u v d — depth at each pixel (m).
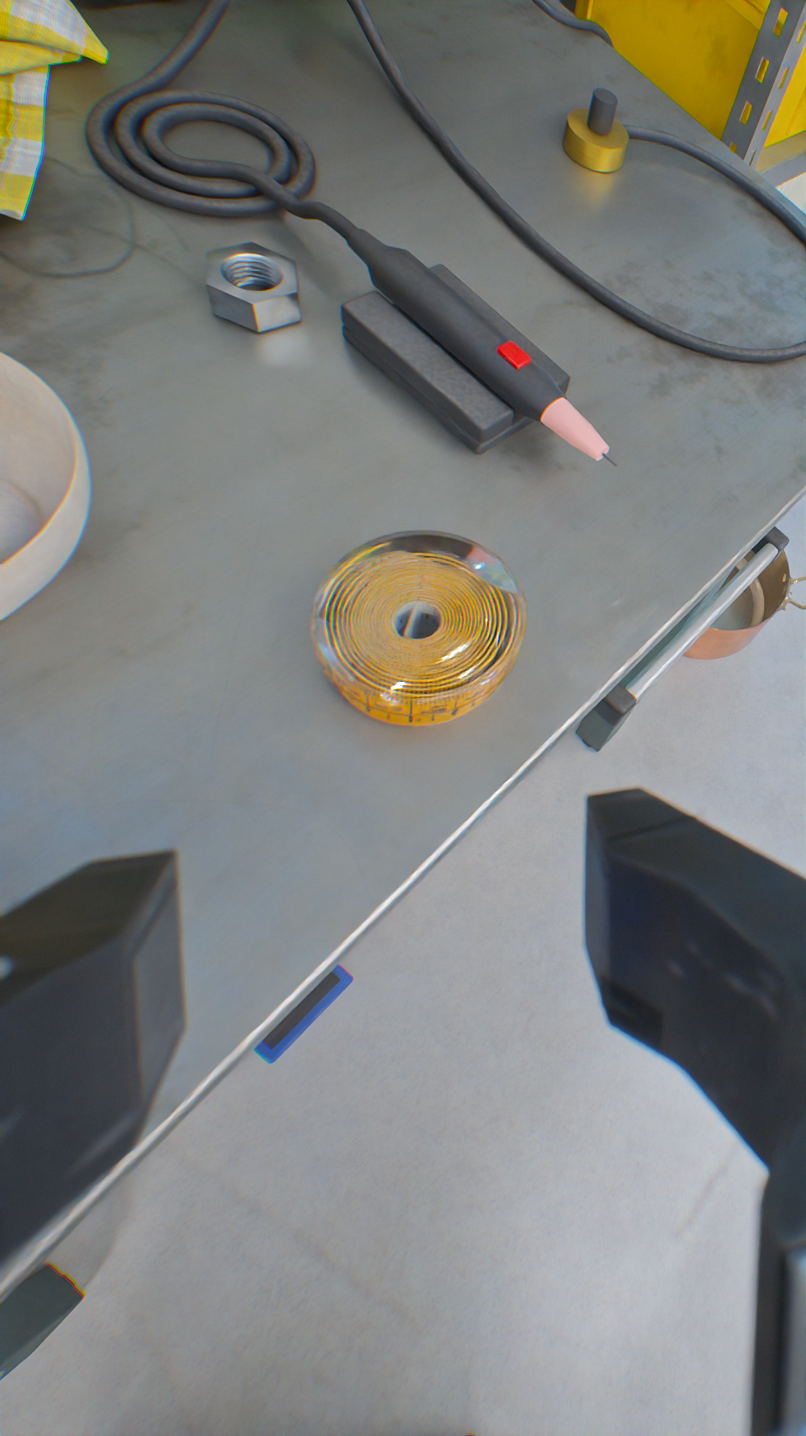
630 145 0.487
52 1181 0.078
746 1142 0.090
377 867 0.249
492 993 0.948
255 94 0.384
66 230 0.310
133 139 0.336
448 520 0.316
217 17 0.369
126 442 0.281
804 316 0.474
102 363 0.291
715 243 0.473
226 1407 0.714
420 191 0.397
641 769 1.156
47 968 0.077
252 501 0.288
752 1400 0.059
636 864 0.103
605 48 0.528
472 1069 0.905
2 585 0.209
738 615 1.353
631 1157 0.925
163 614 0.259
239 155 0.362
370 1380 0.757
